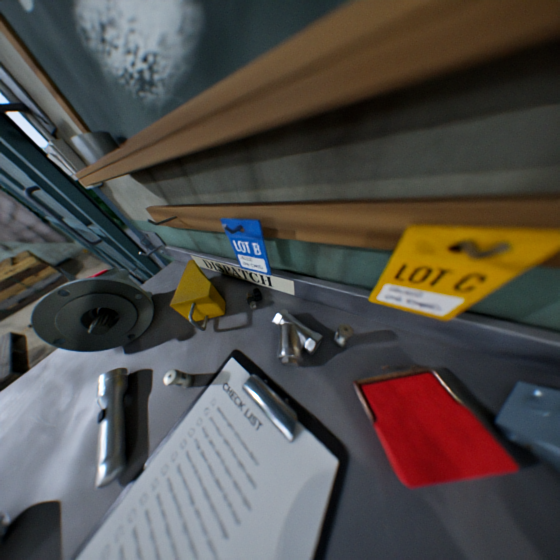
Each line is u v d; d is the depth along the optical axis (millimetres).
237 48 130
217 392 255
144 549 164
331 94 74
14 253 2954
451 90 108
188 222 377
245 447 202
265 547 150
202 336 344
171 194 366
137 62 176
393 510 152
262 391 232
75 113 291
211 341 330
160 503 184
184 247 566
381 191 167
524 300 174
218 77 150
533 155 110
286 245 298
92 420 269
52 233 3221
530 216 116
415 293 175
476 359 218
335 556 142
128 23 155
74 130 375
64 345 305
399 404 187
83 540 179
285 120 90
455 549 133
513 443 164
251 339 314
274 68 77
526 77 94
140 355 343
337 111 141
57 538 184
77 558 170
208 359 303
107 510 192
